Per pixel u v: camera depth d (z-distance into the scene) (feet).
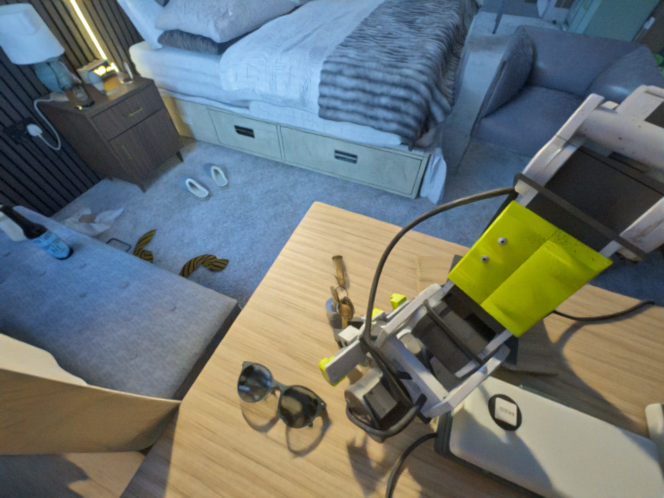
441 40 4.550
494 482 1.133
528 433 0.972
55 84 4.365
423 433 1.237
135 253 4.754
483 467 0.968
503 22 13.615
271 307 1.607
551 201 0.578
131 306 2.678
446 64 4.594
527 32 5.335
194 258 4.682
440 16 5.466
